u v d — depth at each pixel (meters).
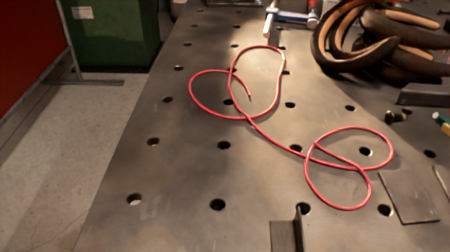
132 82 2.112
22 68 1.473
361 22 0.577
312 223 0.357
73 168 1.529
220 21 0.779
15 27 1.396
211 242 0.338
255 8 0.852
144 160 0.426
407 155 0.440
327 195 0.387
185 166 0.420
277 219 0.361
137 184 0.395
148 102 0.524
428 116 0.509
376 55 0.518
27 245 1.205
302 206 0.385
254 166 0.422
